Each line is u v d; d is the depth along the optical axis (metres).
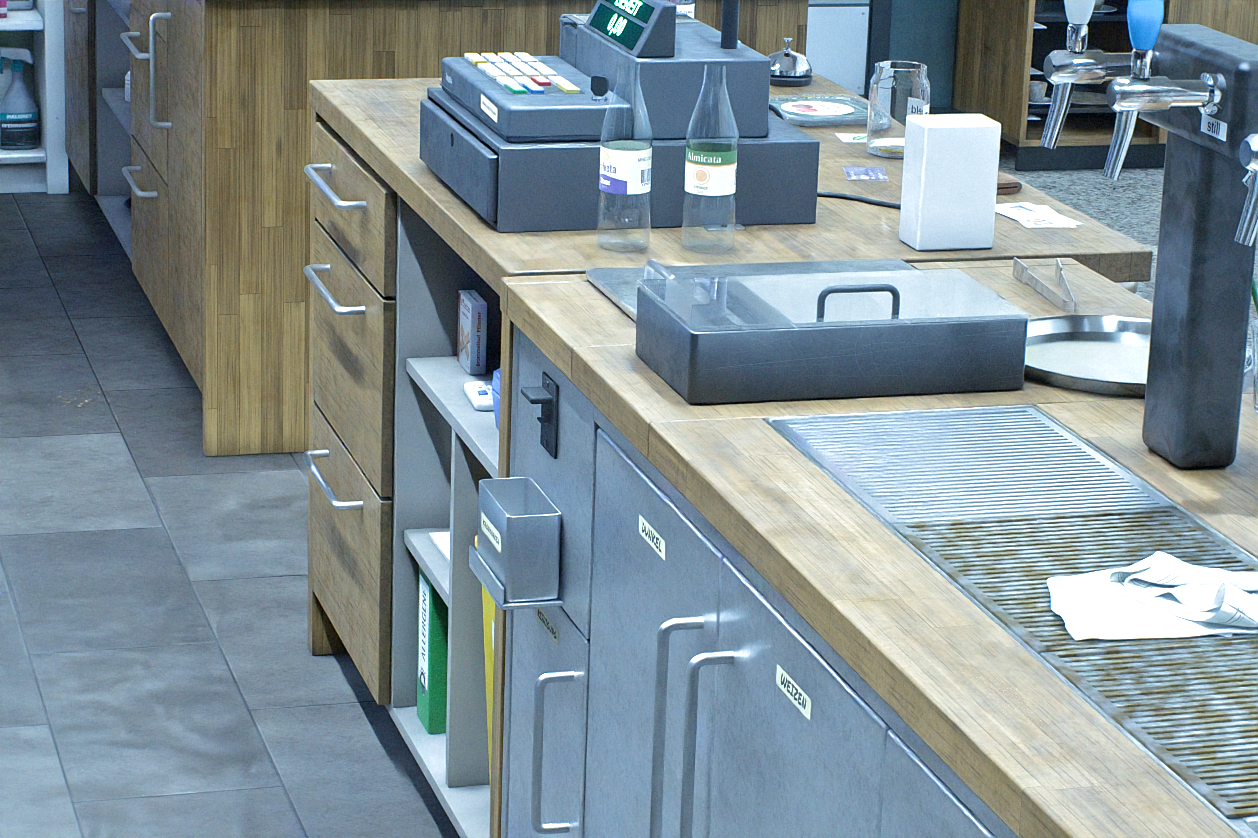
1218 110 2.792
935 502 2.816
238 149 5.835
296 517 5.650
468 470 4.080
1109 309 3.533
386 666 4.464
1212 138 2.815
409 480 4.382
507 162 3.772
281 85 5.824
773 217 3.889
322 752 4.594
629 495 3.177
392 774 4.524
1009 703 2.341
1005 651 2.449
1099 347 3.356
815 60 9.143
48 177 8.160
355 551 4.586
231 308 5.917
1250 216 2.545
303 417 6.018
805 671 2.678
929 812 2.412
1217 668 2.430
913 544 2.703
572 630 3.419
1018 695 2.358
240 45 5.781
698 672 2.862
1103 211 8.424
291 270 5.930
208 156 5.823
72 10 7.559
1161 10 2.750
